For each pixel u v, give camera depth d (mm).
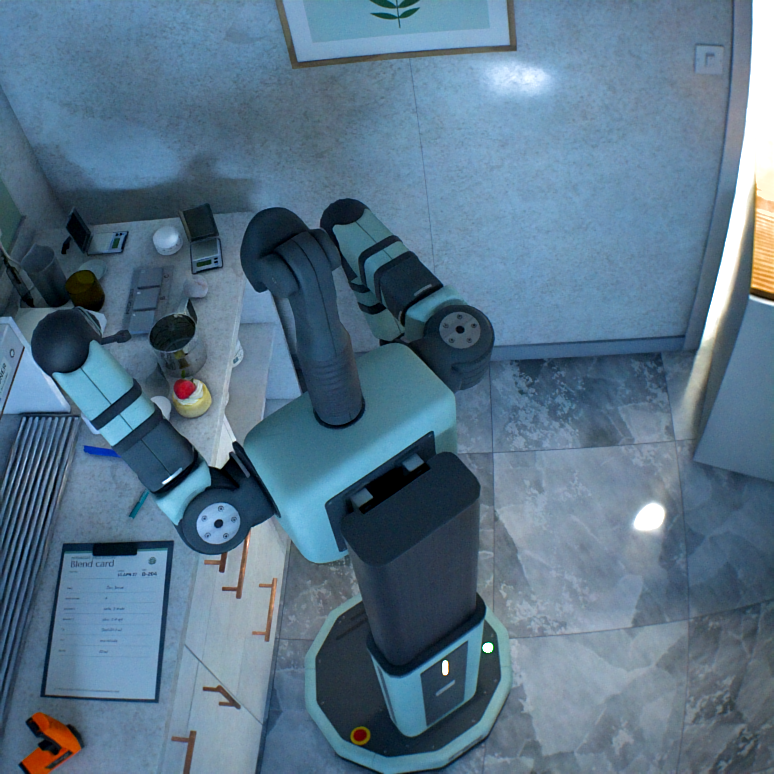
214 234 2036
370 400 1099
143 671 1384
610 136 1929
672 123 1849
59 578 1549
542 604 2107
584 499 2270
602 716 1826
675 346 2467
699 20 1599
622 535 2157
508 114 1947
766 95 2909
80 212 2451
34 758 1263
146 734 1306
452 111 1974
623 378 2485
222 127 2132
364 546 1018
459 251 2335
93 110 2148
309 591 2335
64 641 1457
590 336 2519
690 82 1741
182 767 1430
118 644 1429
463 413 2579
